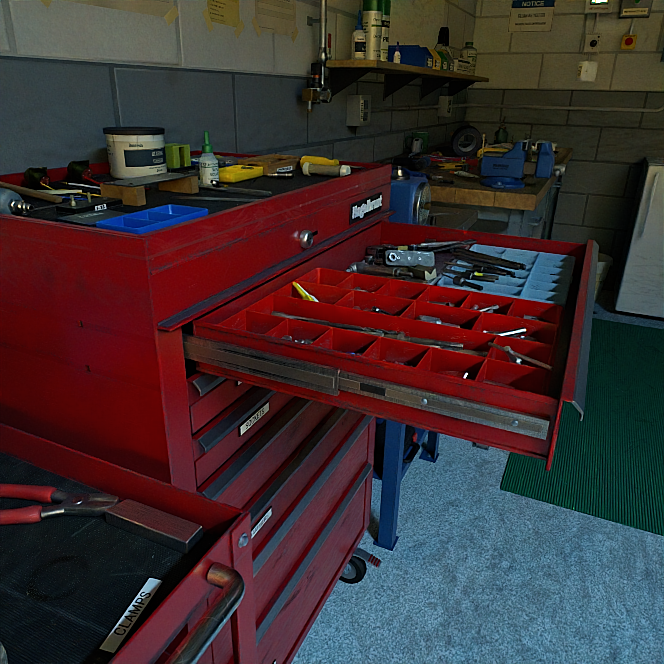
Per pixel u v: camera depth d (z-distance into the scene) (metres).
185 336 0.584
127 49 1.061
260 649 0.929
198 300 0.593
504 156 1.685
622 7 3.045
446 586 1.428
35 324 0.613
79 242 0.539
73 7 0.942
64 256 0.555
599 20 3.166
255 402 0.726
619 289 3.149
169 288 0.547
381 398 0.514
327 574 1.185
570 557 1.526
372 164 1.074
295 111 1.673
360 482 1.235
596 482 1.816
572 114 3.385
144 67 1.110
